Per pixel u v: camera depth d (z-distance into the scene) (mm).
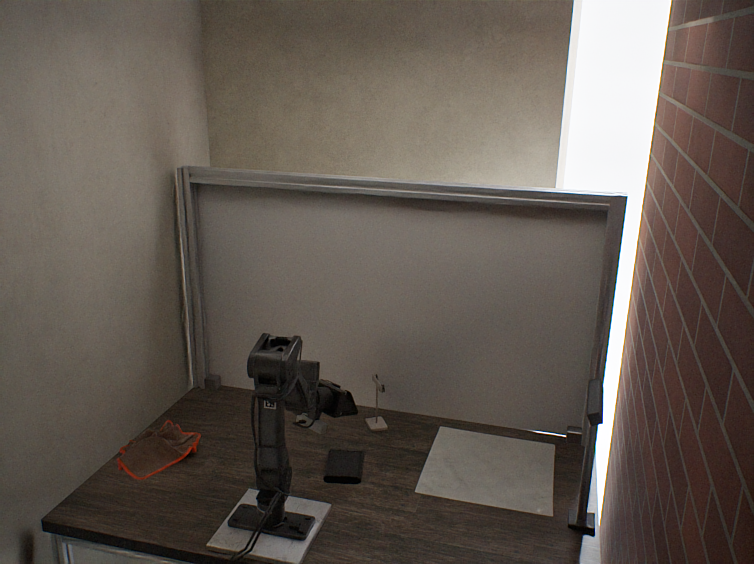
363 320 2068
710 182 1014
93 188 1742
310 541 1545
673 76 1545
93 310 1788
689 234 1140
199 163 2223
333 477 1783
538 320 1924
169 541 1561
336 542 1563
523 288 1908
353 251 2010
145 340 2028
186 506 1679
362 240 1992
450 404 2074
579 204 1763
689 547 914
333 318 2092
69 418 1741
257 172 1981
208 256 2144
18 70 1478
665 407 1202
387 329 2055
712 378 877
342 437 1981
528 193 1788
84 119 1687
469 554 1532
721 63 1028
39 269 1591
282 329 2151
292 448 1924
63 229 1653
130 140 1868
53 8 1557
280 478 1545
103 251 1804
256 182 1983
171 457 1858
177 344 2201
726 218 889
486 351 1992
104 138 1765
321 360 2147
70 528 1611
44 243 1598
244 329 2188
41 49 1534
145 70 1902
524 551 1544
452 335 2006
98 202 1766
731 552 720
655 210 1610
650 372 1424
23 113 1502
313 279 2071
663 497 1138
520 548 1553
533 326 1933
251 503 1669
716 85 1047
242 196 2052
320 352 2140
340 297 2065
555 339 1927
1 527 1560
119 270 1876
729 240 861
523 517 1655
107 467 1830
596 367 1887
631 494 1532
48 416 1668
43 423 1654
